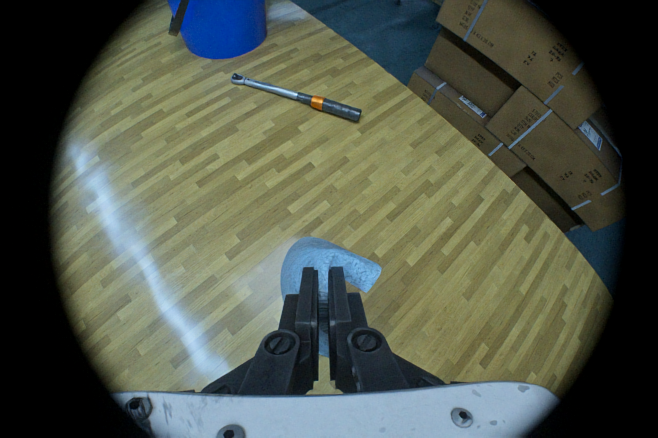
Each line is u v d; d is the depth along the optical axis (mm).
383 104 571
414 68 1791
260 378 62
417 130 554
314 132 518
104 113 478
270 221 437
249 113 517
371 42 1847
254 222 433
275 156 486
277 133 506
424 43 1936
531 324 424
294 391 74
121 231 397
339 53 621
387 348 72
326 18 1906
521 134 998
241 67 564
